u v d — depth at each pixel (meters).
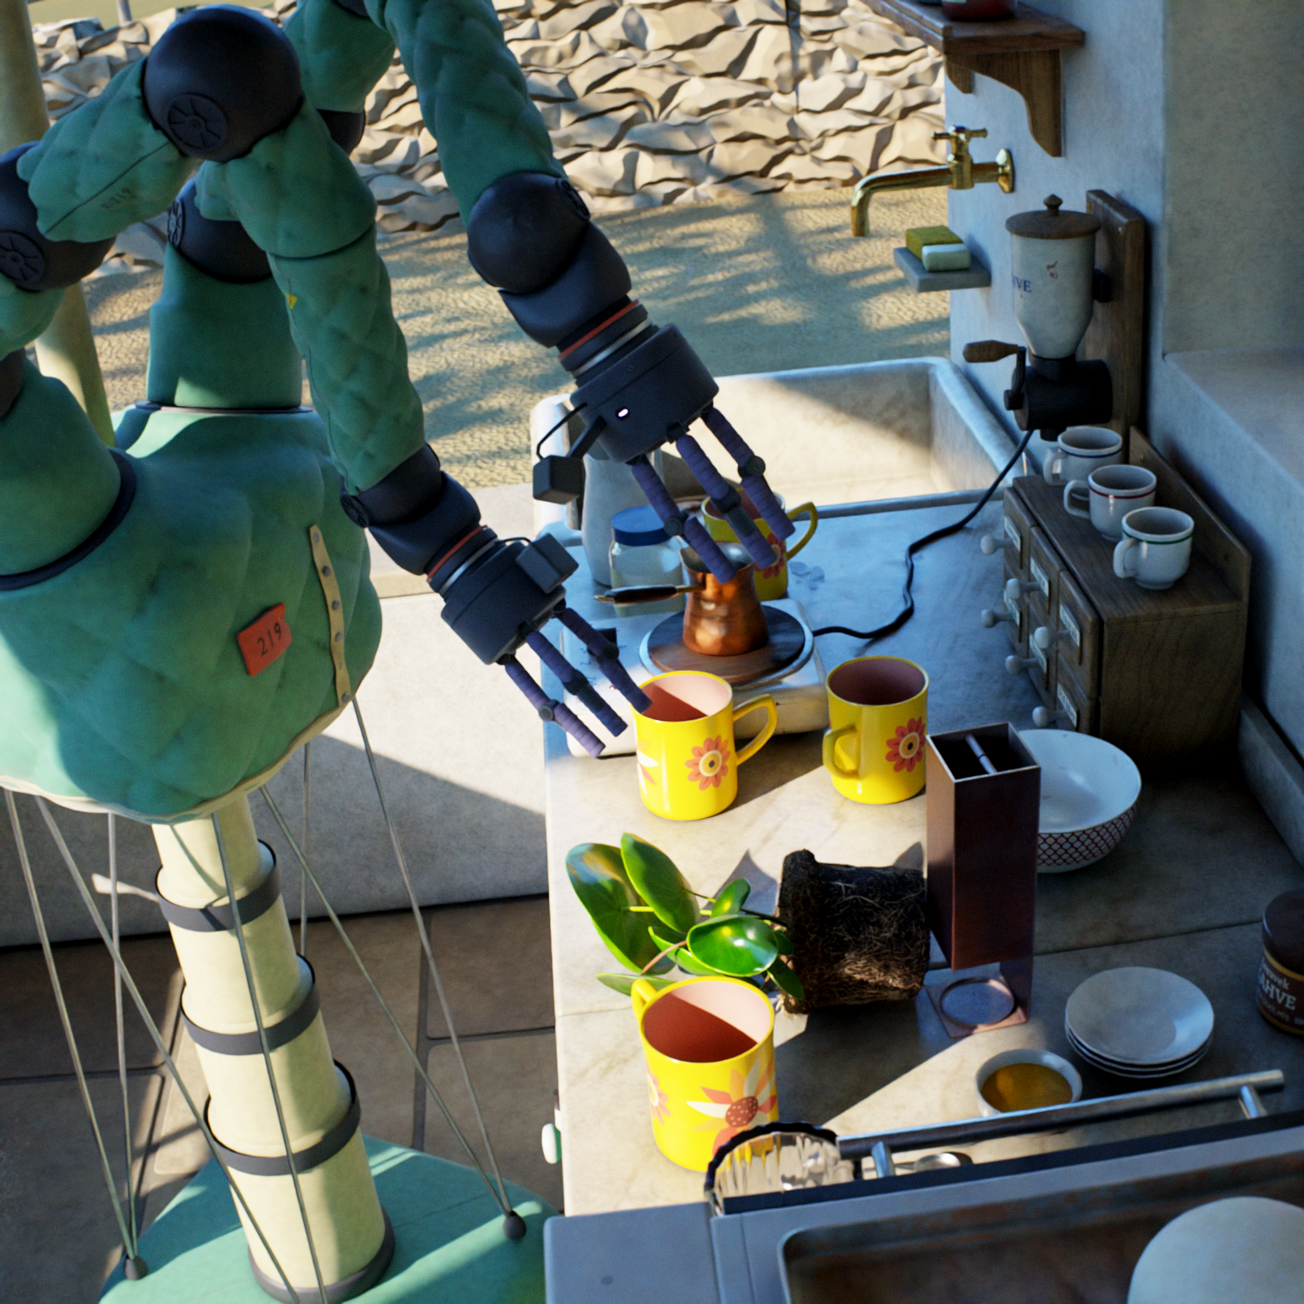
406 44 1.135
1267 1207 0.648
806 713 1.548
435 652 2.661
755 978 1.283
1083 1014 1.174
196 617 1.374
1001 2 1.753
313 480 1.505
